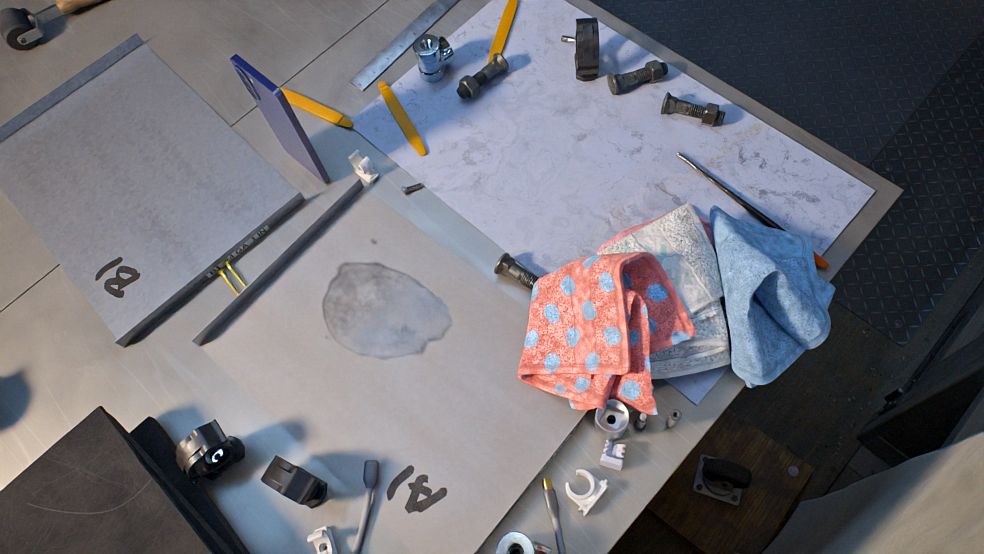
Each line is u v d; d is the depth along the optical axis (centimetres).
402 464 68.0
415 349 72.9
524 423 68.7
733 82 206.1
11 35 93.3
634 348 63.8
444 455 68.0
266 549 65.7
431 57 83.5
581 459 66.8
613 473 66.1
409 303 75.2
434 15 92.4
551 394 69.7
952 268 176.2
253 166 84.6
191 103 89.6
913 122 195.3
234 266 79.0
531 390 70.0
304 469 68.6
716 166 79.1
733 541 150.7
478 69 87.9
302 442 69.7
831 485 157.4
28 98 92.5
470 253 77.2
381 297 75.8
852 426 162.2
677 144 80.8
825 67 205.7
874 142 193.6
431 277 76.3
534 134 83.0
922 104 197.5
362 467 68.2
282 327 75.2
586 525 64.3
